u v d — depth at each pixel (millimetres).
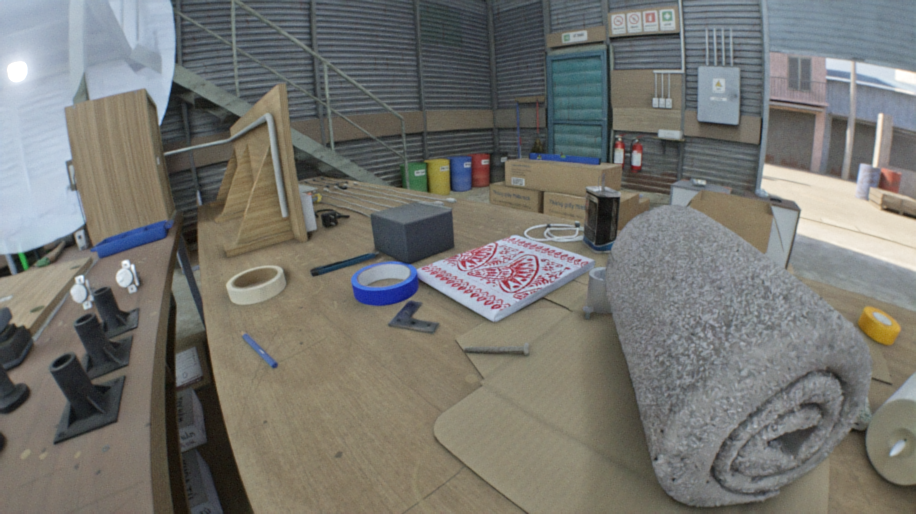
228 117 2623
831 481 122
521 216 826
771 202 1650
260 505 175
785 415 112
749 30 2514
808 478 133
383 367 329
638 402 193
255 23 2970
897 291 1333
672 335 164
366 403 281
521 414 258
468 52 5174
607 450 212
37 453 131
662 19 3176
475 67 5357
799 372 100
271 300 472
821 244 2379
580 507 172
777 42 2242
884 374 177
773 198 1695
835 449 143
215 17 2640
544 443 227
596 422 239
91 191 706
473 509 183
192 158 2889
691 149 3586
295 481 199
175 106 2661
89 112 639
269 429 244
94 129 667
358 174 3470
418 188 4536
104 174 728
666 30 3201
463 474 210
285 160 667
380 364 334
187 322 1811
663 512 155
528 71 5037
